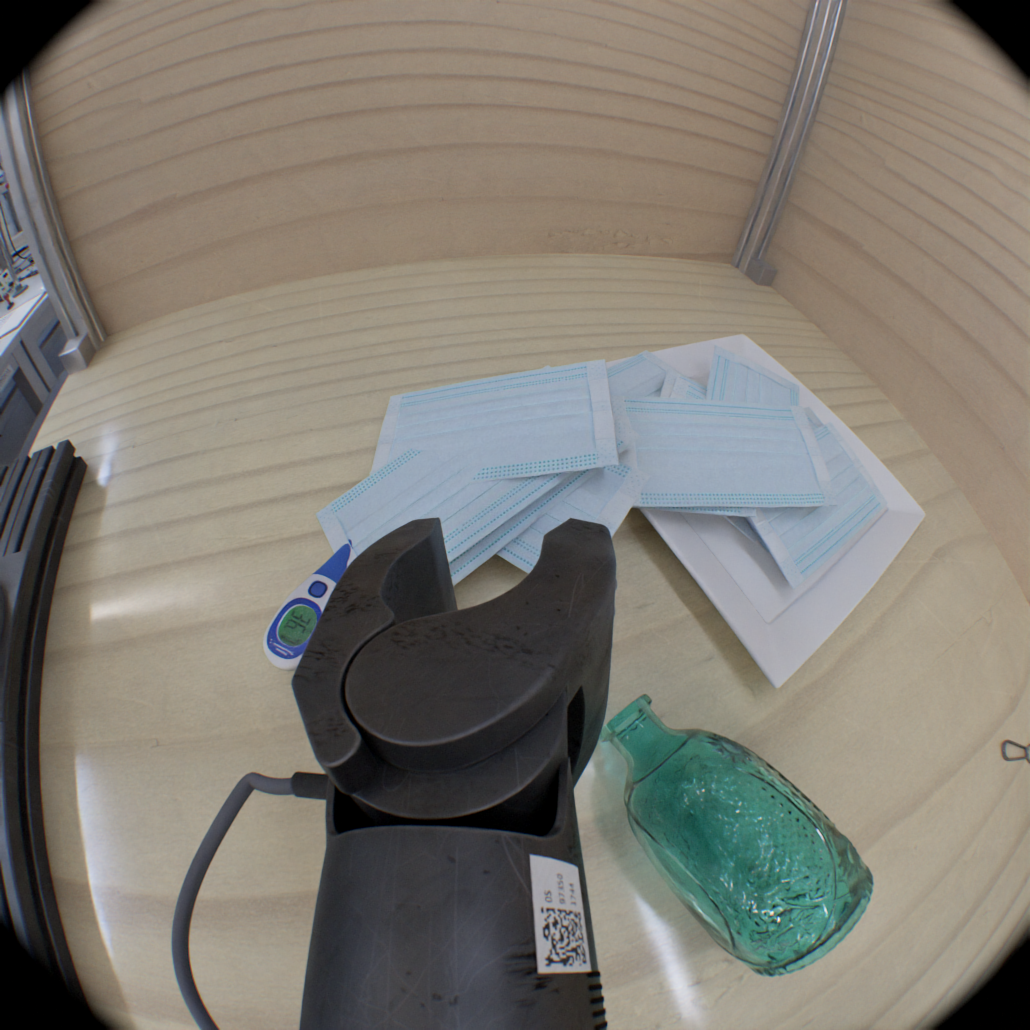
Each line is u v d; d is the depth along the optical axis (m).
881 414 0.476
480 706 0.092
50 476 0.247
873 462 0.377
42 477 0.249
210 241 0.418
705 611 0.289
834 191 0.466
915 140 0.299
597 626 0.123
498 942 0.054
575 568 0.137
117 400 0.360
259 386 0.381
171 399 0.364
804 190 0.517
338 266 0.522
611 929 0.168
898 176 0.354
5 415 1.472
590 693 0.132
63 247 0.298
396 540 0.166
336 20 0.259
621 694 0.252
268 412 0.361
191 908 0.079
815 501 0.291
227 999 0.106
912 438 0.458
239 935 0.137
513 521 0.283
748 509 0.294
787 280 0.626
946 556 0.342
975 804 0.188
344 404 0.374
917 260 0.387
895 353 0.473
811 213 0.525
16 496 0.229
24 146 0.158
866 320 0.504
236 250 0.444
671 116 0.453
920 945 0.125
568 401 0.305
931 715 0.241
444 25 0.301
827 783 0.217
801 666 0.268
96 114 0.208
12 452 0.997
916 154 0.310
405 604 0.156
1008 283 0.269
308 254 0.492
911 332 0.437
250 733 0.211
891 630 0.288
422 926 0.055
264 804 0.189
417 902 0.059
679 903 0.176
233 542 0.283
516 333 0.460
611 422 0.287
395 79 0.344
